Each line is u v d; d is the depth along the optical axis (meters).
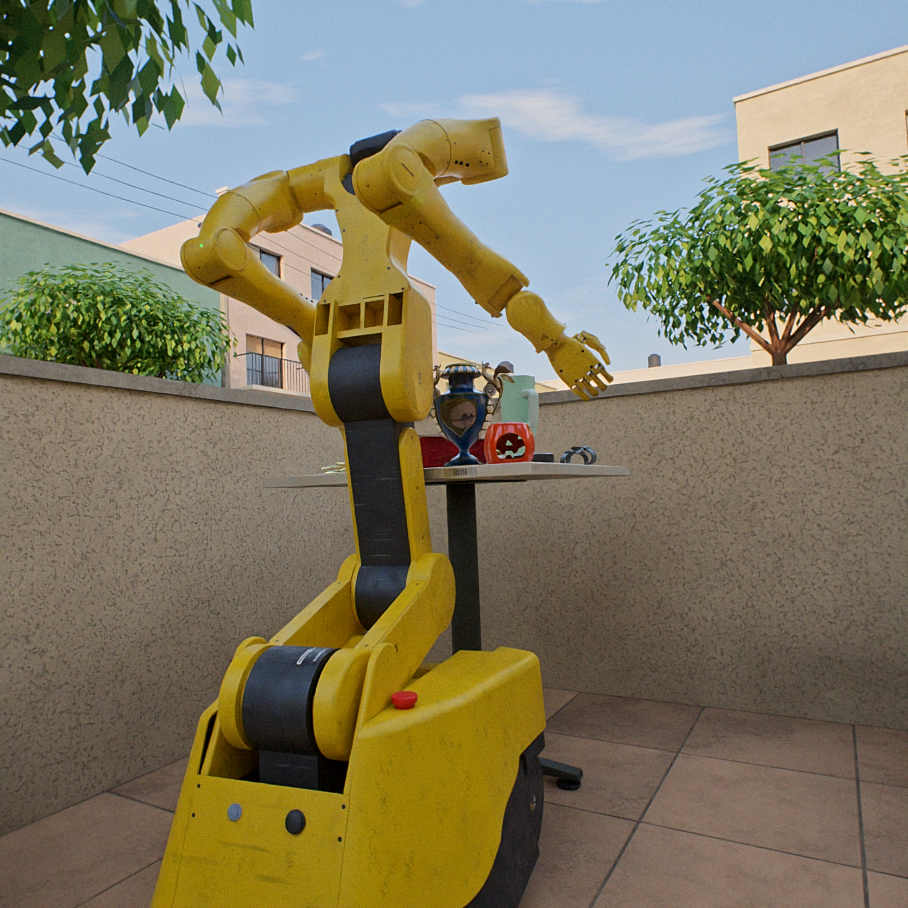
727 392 2.067
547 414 2.362
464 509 1.688
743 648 2.023
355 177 1.079
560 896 1.136
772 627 1.985
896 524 1.839
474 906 0.950
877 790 1.473
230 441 2.030
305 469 2.311
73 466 1.606
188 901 0.909
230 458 2.026
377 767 0.899
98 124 4.464
